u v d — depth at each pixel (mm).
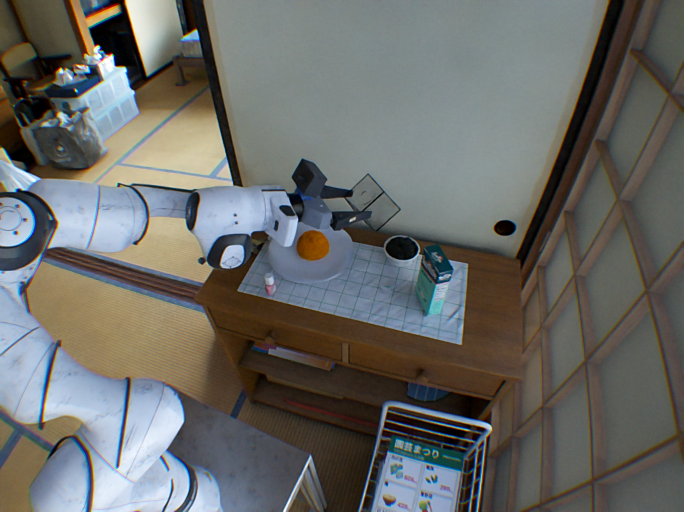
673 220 483
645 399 466
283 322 1003
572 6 653
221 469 757
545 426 765
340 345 1016
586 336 679
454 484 1040
